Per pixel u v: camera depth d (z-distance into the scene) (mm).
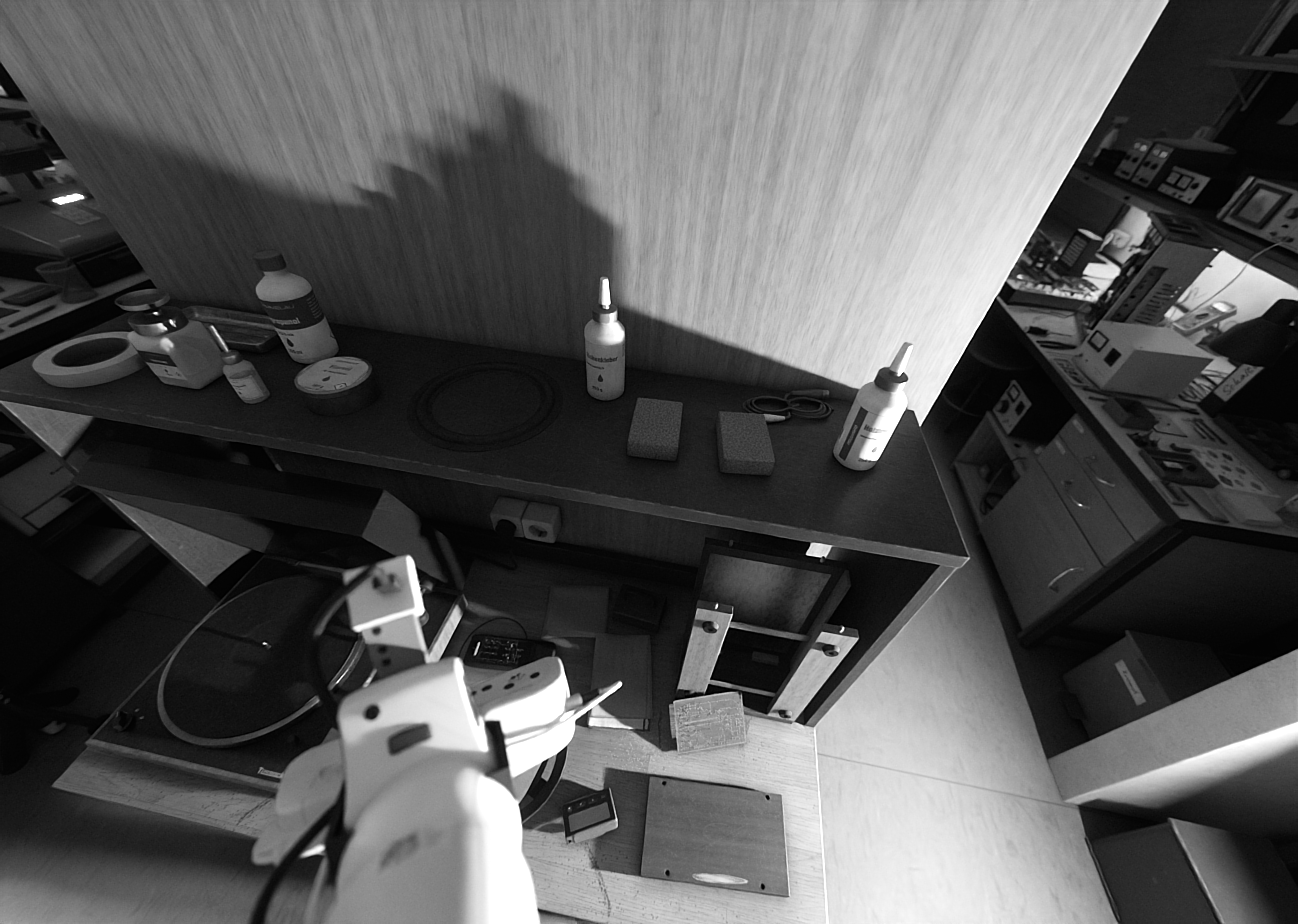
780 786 792
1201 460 1482
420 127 538
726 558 738
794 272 576
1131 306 1860
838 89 454
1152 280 1787
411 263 655
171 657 798
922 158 479
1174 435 1573
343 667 803
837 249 550
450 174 567
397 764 255
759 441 559
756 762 815
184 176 626
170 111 573
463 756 265
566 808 734
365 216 620
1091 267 2736
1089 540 1599
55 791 1339
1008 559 1977
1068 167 464
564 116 507
